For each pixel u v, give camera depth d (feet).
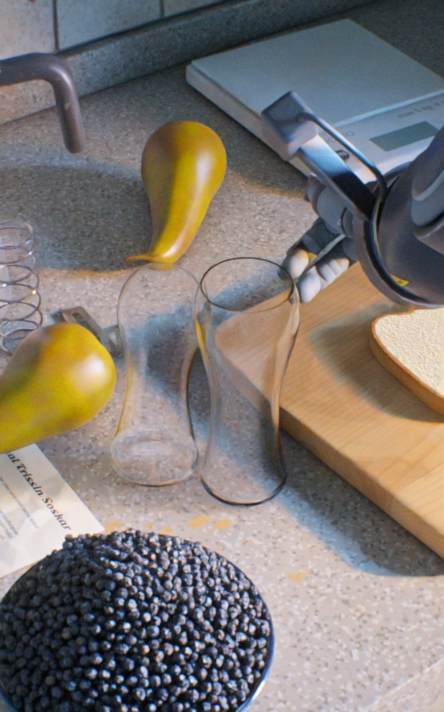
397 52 3.616
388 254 1.785
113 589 1.857
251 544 2.338
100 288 2.917
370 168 1.770
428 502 2.331
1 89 3.408
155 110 3.523
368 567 2.294
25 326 2.816
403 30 3.899
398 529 2.362
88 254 3.016
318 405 2.531
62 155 3.350
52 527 2.365
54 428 2.479
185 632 1.868
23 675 1.855
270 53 3.608
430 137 3.292
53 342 2.456
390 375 2.597
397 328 2.648
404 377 2.554
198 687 1.831
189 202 2.983
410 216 1.718
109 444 2.537
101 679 1.811
